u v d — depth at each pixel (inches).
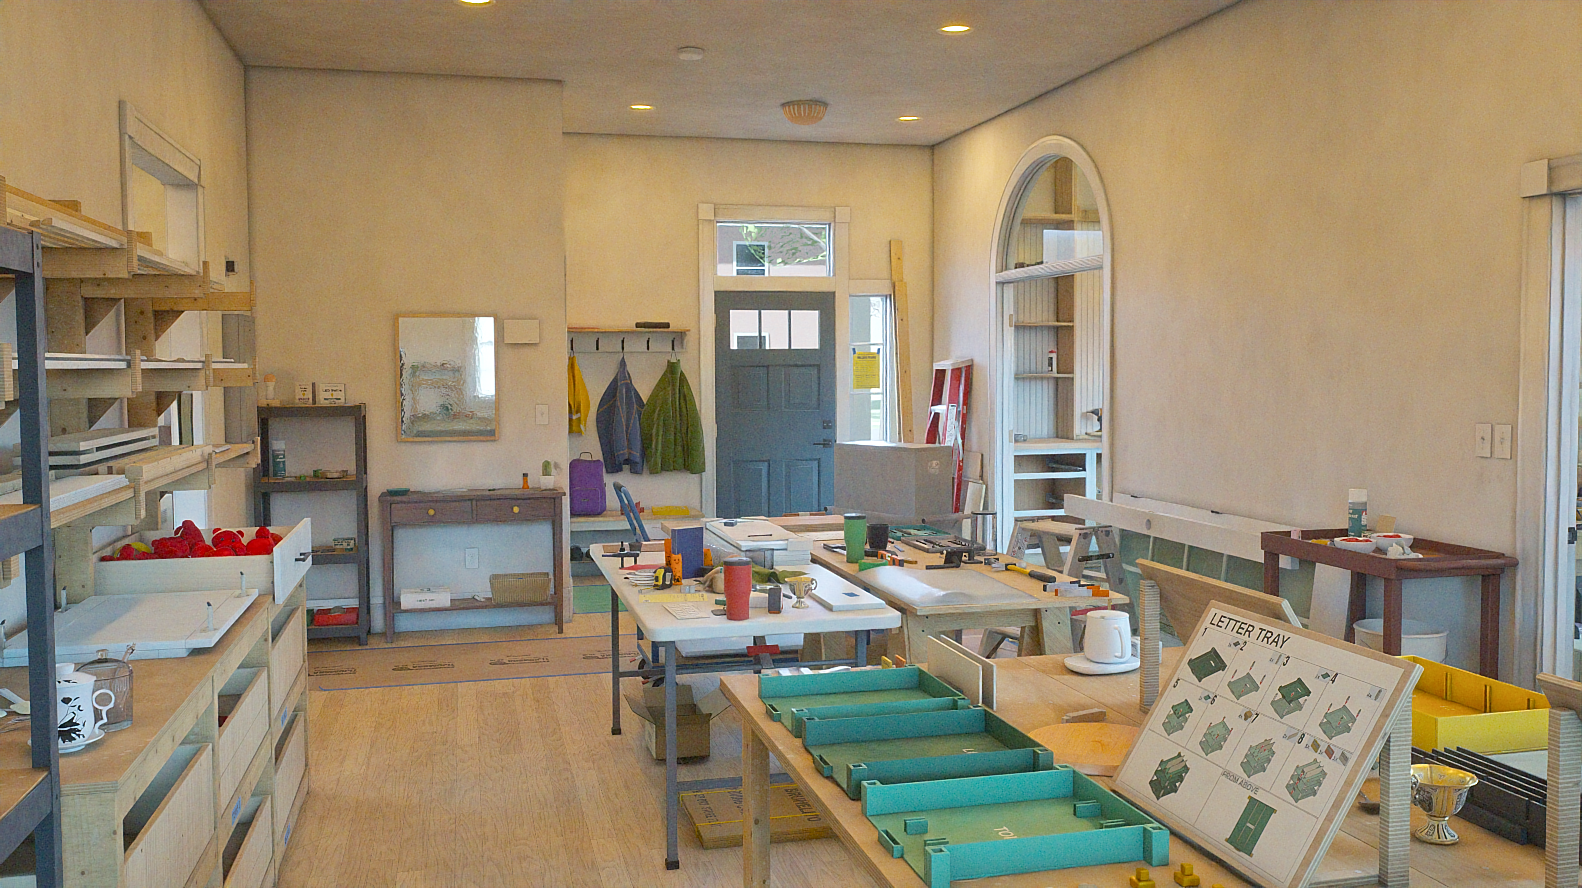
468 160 294.98
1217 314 246.28
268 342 286.49
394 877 153.09
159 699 103.75
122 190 178.23
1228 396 243.24
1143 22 251.52
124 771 85.24
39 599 77.77
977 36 261.48
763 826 103.60
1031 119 324.61
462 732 213.66
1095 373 408.65
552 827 169.37
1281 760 66.27
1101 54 277.39
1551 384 171.41
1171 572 91.07
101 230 138.92
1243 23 236.42
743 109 334.61
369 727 216.97
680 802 178.62
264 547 154.97
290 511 289.22
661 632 147.15
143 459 129.62
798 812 169.87
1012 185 335.48
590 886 150.08
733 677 106.53
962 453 363.63
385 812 175.47
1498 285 179.41
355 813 175.15
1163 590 94.36
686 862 157.15
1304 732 65.92
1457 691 96.40
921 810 73.96
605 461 372.48
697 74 294.05
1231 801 67.83
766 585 165.93
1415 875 64.64
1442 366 189.95
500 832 167.67
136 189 340.04
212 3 234.43
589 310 369.86
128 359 115.57
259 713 142.35
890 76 297.32
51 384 111.93
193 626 125.36
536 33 256.96
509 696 236.79
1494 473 180.73
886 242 390.27
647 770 192.98
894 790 73.51
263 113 284.08
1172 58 260.10
